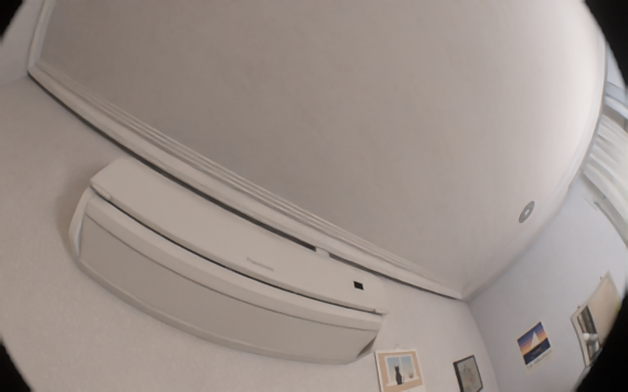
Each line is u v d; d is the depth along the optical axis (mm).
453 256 1011
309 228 823
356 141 655
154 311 296
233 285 338
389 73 533
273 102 589
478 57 456
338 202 785
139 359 230
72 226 218
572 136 514
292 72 541
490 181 730
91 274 257
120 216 279
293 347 385
